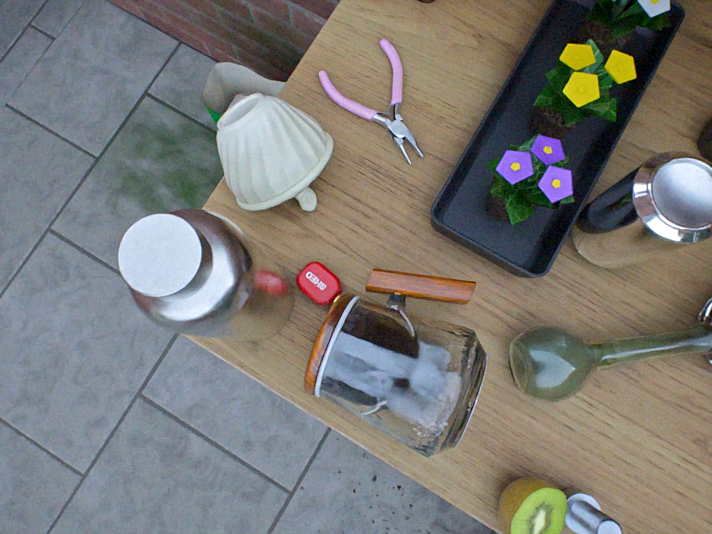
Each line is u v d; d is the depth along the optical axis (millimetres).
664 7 396
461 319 453
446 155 481
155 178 1391
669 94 488
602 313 452
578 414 436
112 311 1328
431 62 499
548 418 436
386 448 434
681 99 487
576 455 430
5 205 1384
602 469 428
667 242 346
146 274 244
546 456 431
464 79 495
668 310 451
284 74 1283
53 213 1378
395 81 486
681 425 433
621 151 478
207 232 277
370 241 467
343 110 491
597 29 447
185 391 1287
